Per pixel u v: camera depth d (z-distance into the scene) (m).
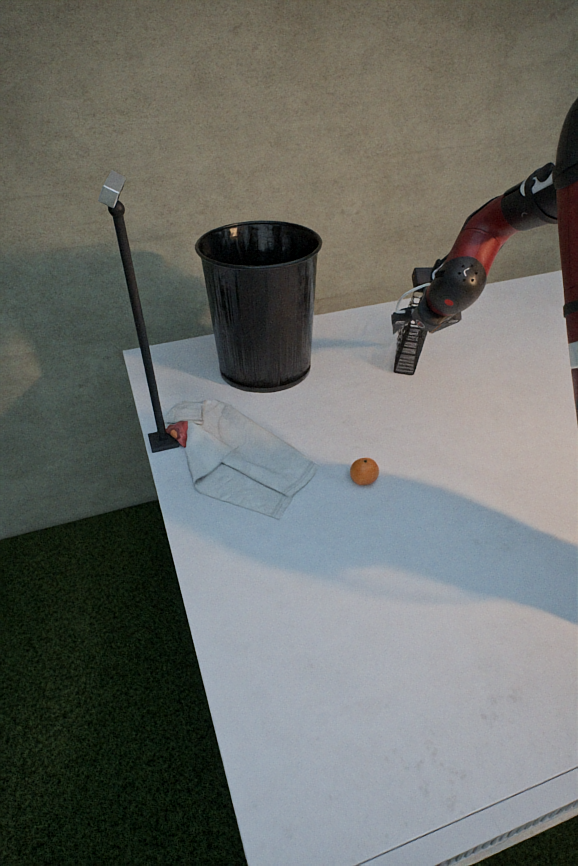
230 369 1.413
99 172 1.580
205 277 1.305
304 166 1.762
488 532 1.057
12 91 1.410
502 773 0.740
